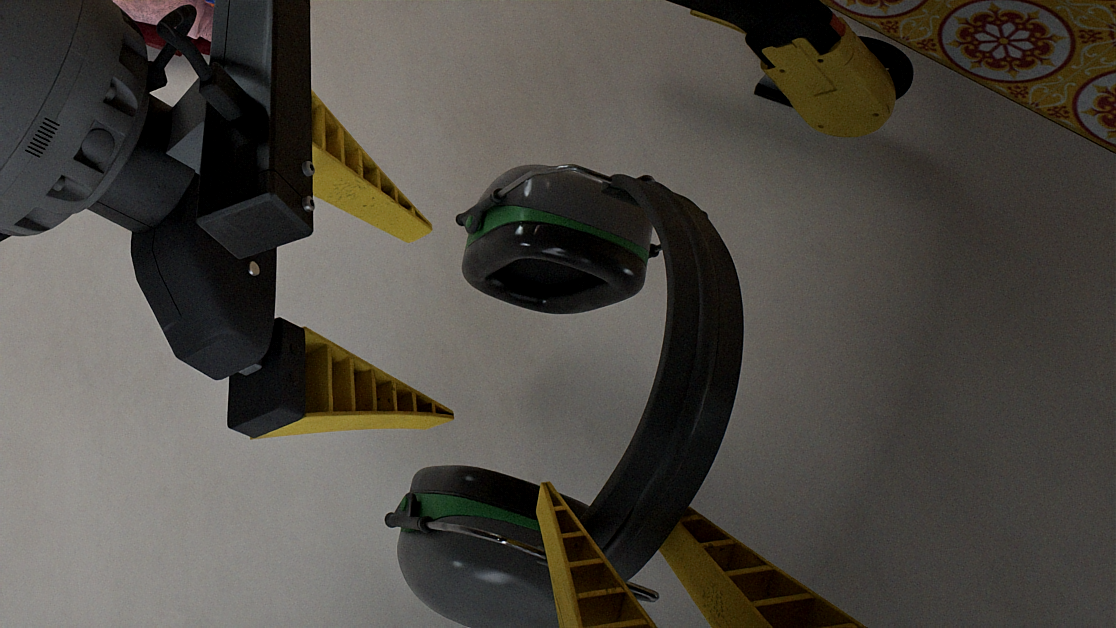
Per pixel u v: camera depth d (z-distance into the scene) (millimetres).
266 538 567
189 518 574
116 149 324
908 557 557
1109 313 636
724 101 734
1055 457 586
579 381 616
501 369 621
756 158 706
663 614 542
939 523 567
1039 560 555
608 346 629
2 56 293
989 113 725
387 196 460
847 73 643
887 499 574
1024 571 552
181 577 557
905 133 716
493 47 766
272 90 312
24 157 305
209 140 316
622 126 723
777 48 655
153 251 357
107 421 607
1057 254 660
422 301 648
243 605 548
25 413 610
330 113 458
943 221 675
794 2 630
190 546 566
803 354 624
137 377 622
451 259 665
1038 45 693
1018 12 687
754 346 628
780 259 661
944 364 619
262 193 285
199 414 608
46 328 641
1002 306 640
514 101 737
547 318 640
